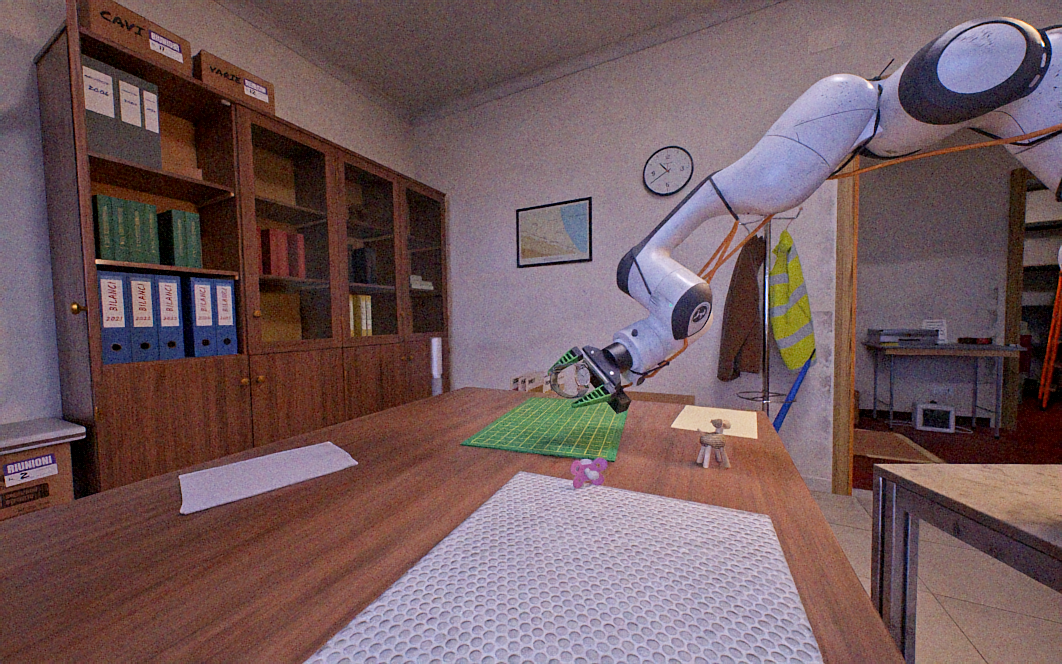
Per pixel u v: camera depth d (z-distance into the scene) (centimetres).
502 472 59.6
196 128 185.5
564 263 267.0
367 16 215.4
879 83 48.8
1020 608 122.3
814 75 198.3
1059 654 105.8
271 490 54.4
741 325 190.2
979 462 240.5
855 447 270.7
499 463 63.4
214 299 166.6
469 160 302.1
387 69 261.0
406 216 264.9
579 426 83.0
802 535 41.2
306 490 54.5
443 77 270.7
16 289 140.4
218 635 29.4
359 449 71.6
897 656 26.5
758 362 190.4
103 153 136.8
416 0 205.3
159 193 171.3
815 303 202.1
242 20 207.7
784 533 41.6
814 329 203.5
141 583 35.4
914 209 328.0
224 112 172.9
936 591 130.4
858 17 189.1
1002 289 306.1
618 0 207.7
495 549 39.2
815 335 203.5
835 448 200.9
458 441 75.3
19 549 41.3
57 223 140.1
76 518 47.7
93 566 38.1
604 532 41.9
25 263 142.3
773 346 212.6
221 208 178.2
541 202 274.7
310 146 201.3
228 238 176.6
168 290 152.7
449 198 313.3
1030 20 163.1
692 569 35.6
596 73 251.5
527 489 52.9
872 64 187.5
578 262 262.8
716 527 42.5
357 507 49.2
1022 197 295.4
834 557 37.4
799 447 209.2
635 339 64.4
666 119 232.8
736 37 213.6
